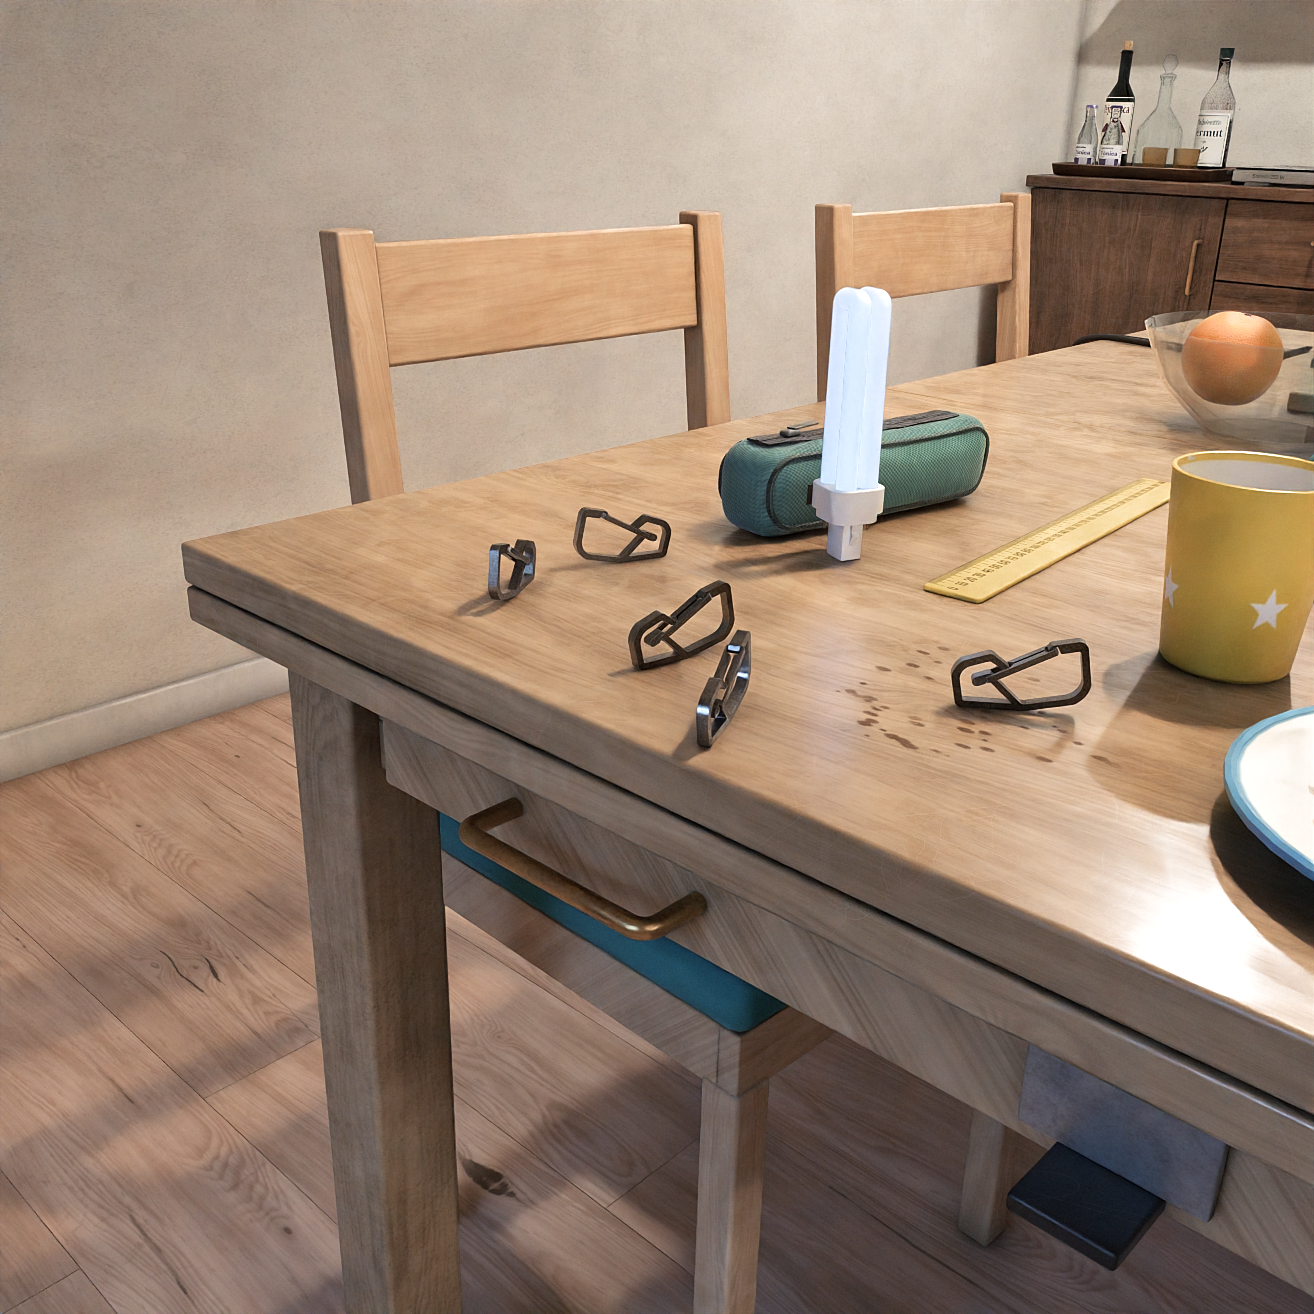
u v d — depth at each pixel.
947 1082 0.512
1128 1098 0.449
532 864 0.602
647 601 0.697
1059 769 0.527
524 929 1.013
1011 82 3.595
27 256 1.909
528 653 0.628
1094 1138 0.463
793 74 2.965
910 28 3.219
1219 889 0.448
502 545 0.672
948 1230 1.287
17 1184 1.318
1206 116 3.392
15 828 1.954
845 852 0.479
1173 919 0.430
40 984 1.614
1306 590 0.592
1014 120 3.656
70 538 2.067
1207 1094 0.404
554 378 2.699
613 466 0.956
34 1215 1.282
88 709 2.159
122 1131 1.388
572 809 0.583
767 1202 1.315
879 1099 1.455
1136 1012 0.413
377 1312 0.959
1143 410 1.175
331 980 0.872
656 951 0.897
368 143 2.252
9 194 1.869
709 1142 0.910
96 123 1.927
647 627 0.605
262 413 2.247
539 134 2.505
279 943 1.701
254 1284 1.212
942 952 0.461
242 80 2.065
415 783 0.719
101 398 2.042
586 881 0.637
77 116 1.906
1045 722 0.568
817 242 1.355
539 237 1.087
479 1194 1.317
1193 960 0.410
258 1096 1.440
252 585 0.728
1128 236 3.380
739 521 0.804
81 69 1.893
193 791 2.068
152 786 2.081
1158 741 0.553
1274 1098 0.392
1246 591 0.588
